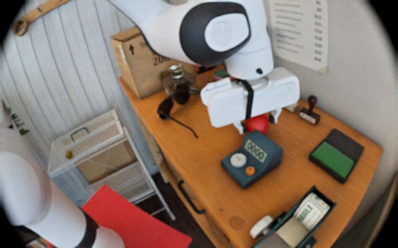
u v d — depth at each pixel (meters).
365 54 0.296
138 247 0.374
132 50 0.626
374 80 0.300
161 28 0.252
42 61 0.785
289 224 0.243
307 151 0.390
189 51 0.226
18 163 0.126
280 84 0.340
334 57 0.391
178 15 0.215
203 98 0.368
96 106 1.113
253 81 0.366
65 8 0.721
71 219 0.250
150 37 0.292
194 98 0.663
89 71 0.987
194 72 0.856
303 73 0.519
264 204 0.317
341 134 0.397
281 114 0.514
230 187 0.363
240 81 0.384
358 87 0.357
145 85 0.716
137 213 0.456
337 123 0.436
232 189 0.358
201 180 0.389
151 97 0.730
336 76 0.412
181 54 0.241
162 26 0.250
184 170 0.419
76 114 1.050
